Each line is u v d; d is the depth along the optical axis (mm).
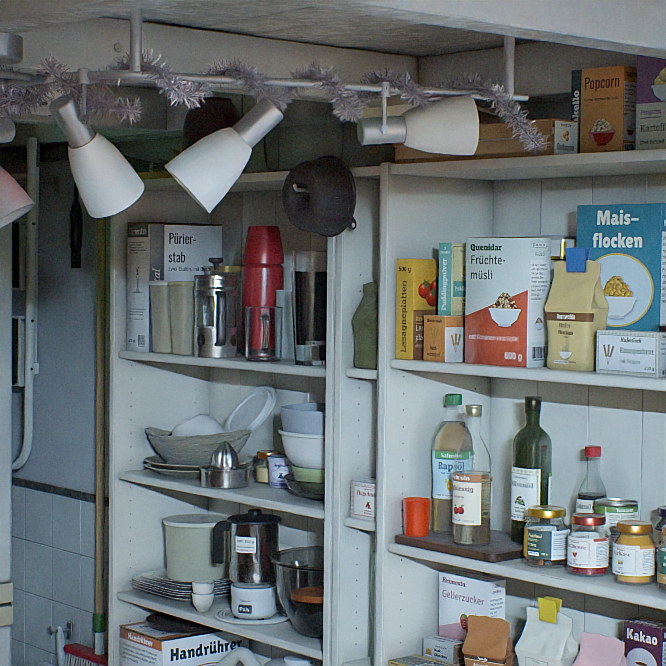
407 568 3085
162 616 3863
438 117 2396
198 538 3932
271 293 3548
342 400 3152
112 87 3780
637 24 2284
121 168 2311
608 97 2786
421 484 3100
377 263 3197
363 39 2982
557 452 3081
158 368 3834
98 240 4254
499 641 2902
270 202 3736
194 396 3907
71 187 4451
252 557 3478
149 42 2794
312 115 3472
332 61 3068
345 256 3141
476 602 3058
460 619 3089
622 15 2262
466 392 3170
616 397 2969
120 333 3760
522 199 3137
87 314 4402
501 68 3047
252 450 3807
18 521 4696
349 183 3087
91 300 4385
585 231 2899
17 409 4703
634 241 2815
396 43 3031
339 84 2329
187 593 3614
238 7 2641
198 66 2864
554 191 3074
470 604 3070
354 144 3551
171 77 2235
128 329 3754
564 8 2182
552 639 2819
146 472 3761
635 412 2936
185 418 3892
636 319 2815
